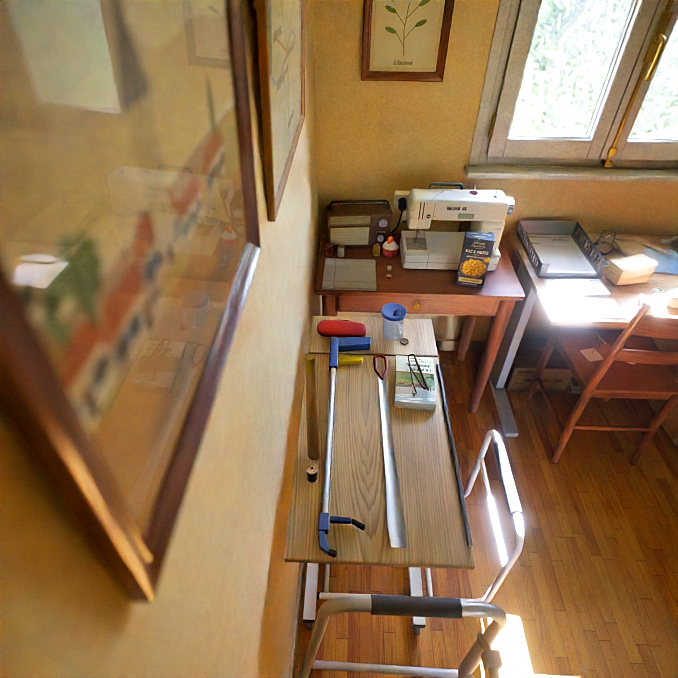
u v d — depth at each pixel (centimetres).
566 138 182.2
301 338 150.4
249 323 70.9
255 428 78.1
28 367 18.0
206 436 50.7
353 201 189.2
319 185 199.3
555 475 201.4
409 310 186.5
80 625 27.2
